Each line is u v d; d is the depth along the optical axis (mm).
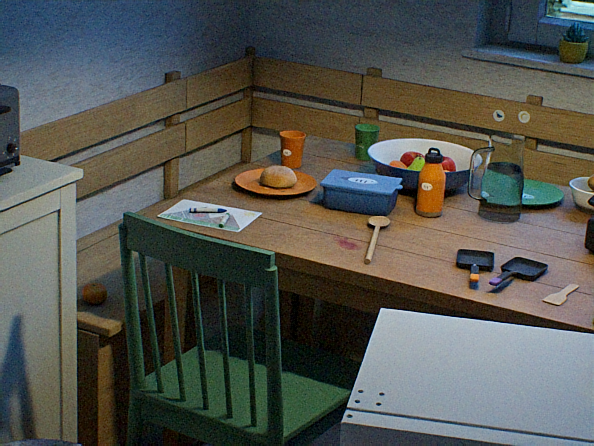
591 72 3897
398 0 4152
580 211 3357
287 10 4346
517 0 4077
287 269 3065
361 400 2095
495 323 2406
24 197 2809
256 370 3071
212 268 2673
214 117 4250
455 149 3556
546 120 3978
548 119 3974
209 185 3387
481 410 2086
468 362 2247
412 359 2246
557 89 3990
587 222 3043
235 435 2841
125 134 3916
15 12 3366
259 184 3398
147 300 2828
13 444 2822
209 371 3053
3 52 3357
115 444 3426
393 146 3563
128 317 2875
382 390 2132
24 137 3419
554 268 2973
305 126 4376
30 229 2883
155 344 2880
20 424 2997
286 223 3155
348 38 4270
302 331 3941
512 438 2007
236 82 4329
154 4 3910
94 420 3336
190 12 4093
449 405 2096
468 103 4081
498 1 4126
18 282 2883
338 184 3234
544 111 3973
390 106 4209
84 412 3345
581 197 3312
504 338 2347
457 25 4083
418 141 3586
